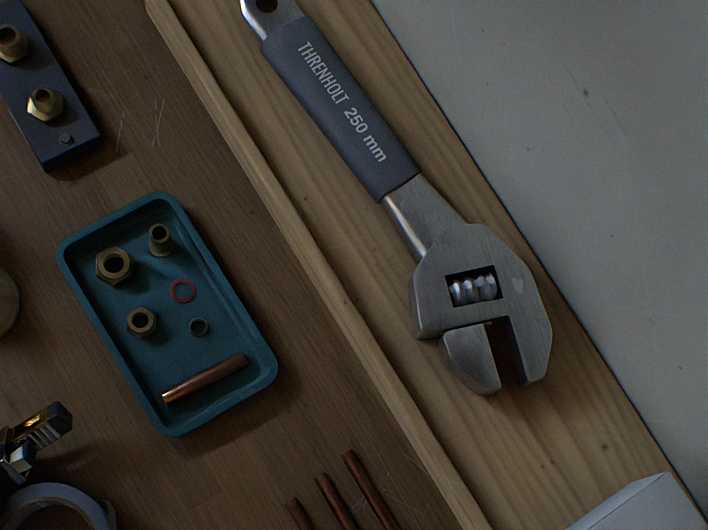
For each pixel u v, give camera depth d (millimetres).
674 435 442
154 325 891
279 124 472
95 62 954
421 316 443
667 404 433
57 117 911
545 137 410
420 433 439
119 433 883
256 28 470
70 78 948
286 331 918
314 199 466
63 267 886
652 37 319
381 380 447
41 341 893
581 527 420
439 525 895
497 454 449
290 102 475
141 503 872
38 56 926
